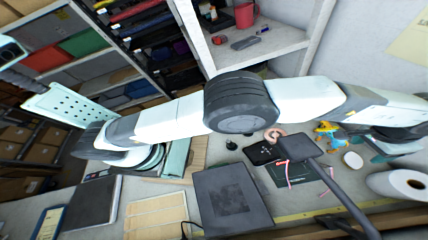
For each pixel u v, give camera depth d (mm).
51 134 2202
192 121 203
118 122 296
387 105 185
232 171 464
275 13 639
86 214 616
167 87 1777
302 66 578
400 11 293
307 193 479
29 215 752
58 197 771
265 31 601
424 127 229
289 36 523
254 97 163
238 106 156
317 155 311
